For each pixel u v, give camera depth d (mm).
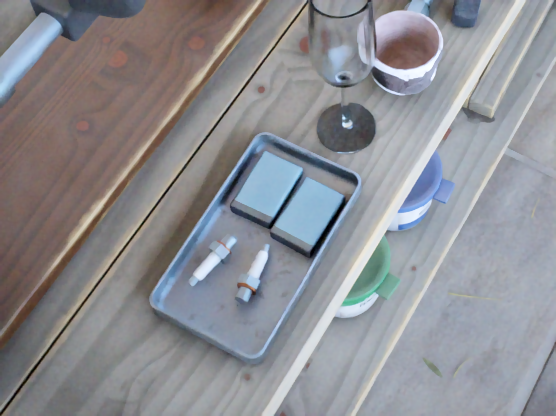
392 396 1692
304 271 954
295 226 964
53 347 927
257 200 980
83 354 923
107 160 1005
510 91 1650
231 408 892
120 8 871
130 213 997
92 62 1069
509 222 1854
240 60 1091
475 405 1680
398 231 1524
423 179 1460
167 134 1042
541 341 1734
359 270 982
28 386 909
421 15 1034
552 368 1708
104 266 968
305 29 1110
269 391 899
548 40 1701
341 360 1421
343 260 963
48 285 953
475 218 1861
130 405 896
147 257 972
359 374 1410
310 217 968
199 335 915
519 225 1850
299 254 964
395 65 1069
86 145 1015
